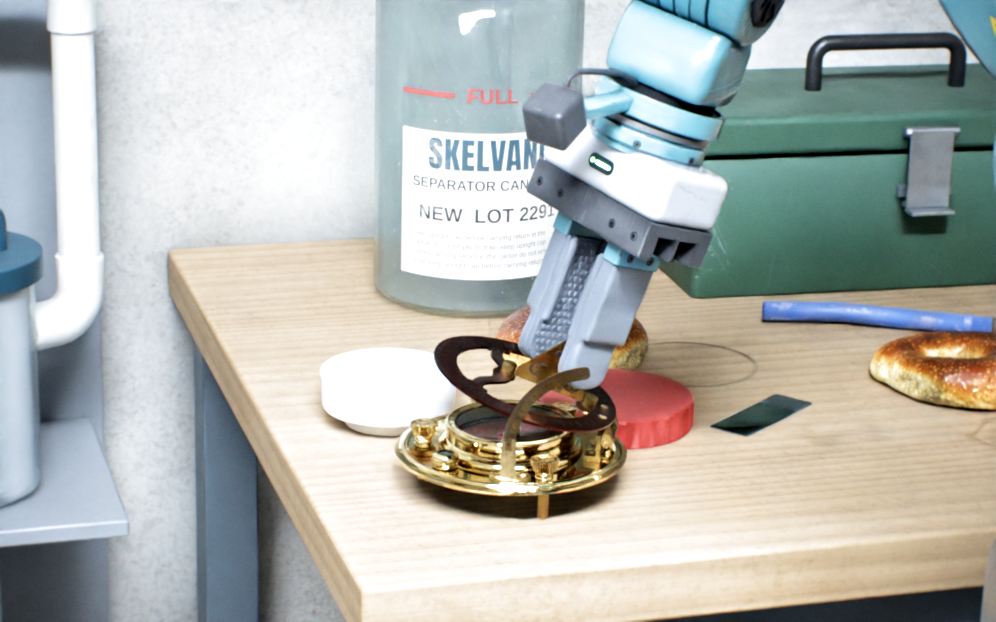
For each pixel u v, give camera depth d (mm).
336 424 1413
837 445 1400
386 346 1553
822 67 1717
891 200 1676
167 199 1746
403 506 1295
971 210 1693
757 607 1260
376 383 1432
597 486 1330
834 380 1510
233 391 1518
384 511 1288
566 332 1310
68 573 1799
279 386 1474
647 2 1245
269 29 1729
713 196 1246
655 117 1230
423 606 1204
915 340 1514
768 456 1381
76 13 1565
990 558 1050
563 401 1408
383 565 1220
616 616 1237
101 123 1715
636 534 1266
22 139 1690
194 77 1724
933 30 1878
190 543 1833
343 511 1287
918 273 1699
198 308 1632
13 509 1594
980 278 1711
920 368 1468
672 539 1261
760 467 1364
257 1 1720
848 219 1673
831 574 1267
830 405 1466
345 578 1227
